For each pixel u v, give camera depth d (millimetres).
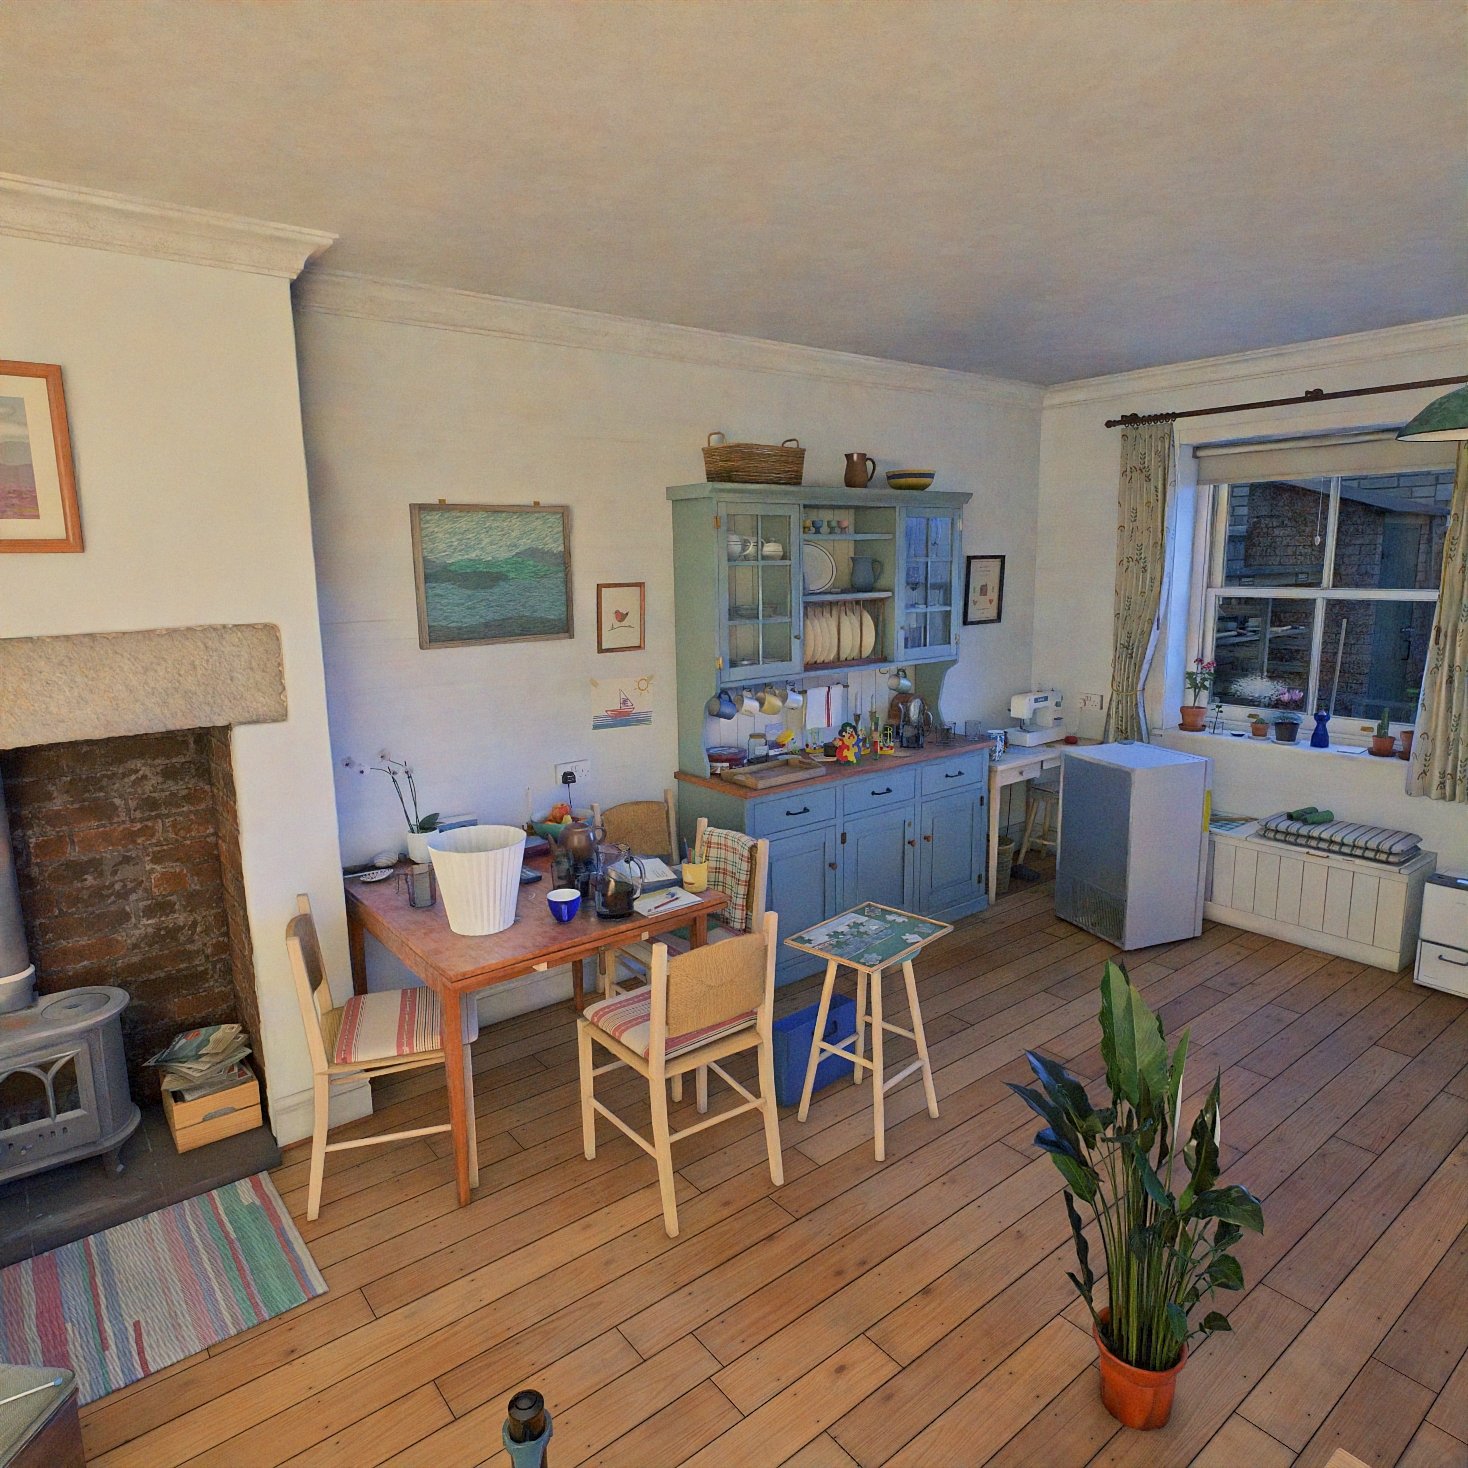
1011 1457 1928
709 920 3478
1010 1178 2785
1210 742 4944
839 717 4629
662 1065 2532
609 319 3612
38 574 2435
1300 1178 2764
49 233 2350
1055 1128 1983
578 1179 2814
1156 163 2274
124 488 2525
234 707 2779
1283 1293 2339
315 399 3103
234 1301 2360
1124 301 3536
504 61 1759
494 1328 2273
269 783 2839
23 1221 2613
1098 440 5229
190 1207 2709
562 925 2803
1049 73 1837
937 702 4937
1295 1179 2760
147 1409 2070
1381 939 4112
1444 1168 2797
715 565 3804
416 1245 2554
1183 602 5096
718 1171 2839
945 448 5013
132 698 2620
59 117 1948
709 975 2532
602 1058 3491
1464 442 3839
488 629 3542
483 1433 2000
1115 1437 1967
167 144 2082
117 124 1983
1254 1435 1967
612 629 3889
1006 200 2498
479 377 3429
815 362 4330
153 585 2593
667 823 4099
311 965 2825
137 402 2519
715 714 3977
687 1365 2160
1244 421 4630
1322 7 1627
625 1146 2968
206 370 2607
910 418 4822
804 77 1836
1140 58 1786
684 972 2492
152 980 3120
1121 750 4554
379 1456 1953
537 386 3569
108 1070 2733
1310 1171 2794
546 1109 3174
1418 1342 2189
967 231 2734
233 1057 3008
